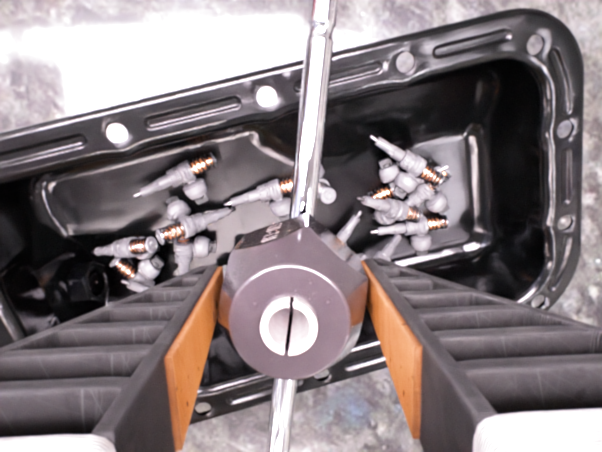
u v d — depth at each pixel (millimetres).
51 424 54
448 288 87
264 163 292
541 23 223
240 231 307
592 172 335
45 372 63
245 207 301
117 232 295
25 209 271
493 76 264
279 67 213
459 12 314
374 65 219
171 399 63
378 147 294
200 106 213
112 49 300
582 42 323
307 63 111
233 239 308
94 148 212
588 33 323
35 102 300
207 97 212
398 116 278
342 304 83
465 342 64
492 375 54
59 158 211
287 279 82
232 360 285
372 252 322
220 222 303
